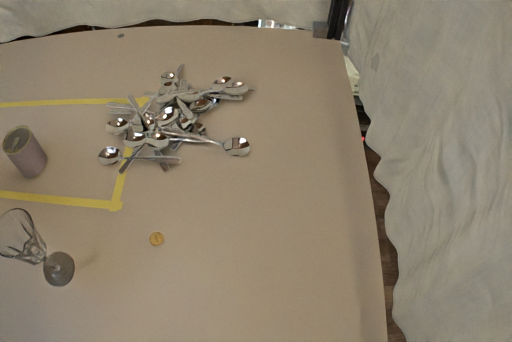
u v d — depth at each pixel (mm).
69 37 904
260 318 513
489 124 324
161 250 566
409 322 474
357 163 690
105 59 839
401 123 551
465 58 378
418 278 459
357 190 655
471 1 328
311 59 868
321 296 538
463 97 376
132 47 869
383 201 1475
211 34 909
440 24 431
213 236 587
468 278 330
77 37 903
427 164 468
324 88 807
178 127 700
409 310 464
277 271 559
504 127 302
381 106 634
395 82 570
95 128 705
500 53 287
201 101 747
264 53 870
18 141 565
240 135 712
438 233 441
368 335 501
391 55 618
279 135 718
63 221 578
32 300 485
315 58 871
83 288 513
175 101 750
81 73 807
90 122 714
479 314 316
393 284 1263
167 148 684
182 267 552
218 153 684
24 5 807
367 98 753
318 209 628
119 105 707
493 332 279
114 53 854
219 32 916
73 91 768
